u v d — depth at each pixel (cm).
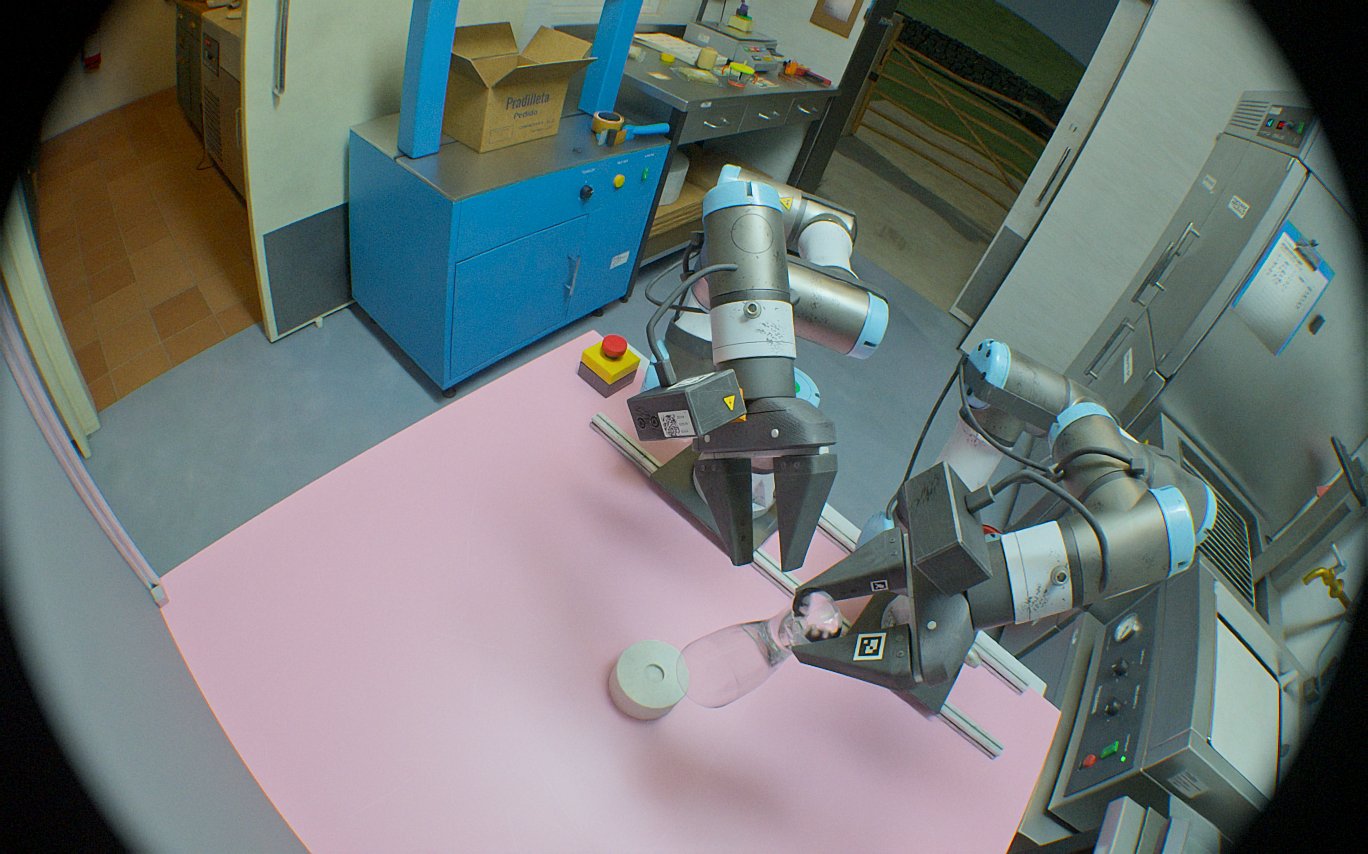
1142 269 218.6
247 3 102.5
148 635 41.9
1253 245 109.2
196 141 262.4
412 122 138.9
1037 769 72.8
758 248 45.2
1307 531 96.5
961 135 754.0
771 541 90.8
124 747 20.4
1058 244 249.2
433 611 69.1
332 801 49.4
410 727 58.6
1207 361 132.4
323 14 124.0
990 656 83.8
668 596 80.1
